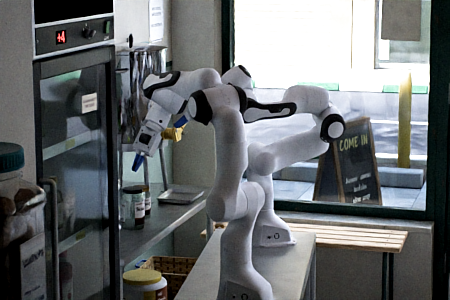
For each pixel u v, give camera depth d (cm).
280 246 446.9
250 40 1749.6
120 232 423.8
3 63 158.6
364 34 1682.6
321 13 1708.5
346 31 1690.3
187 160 596.5
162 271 556.9
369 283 579.4
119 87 463.3
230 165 366.8
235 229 373.5
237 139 366.7
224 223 579.6
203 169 594.5
